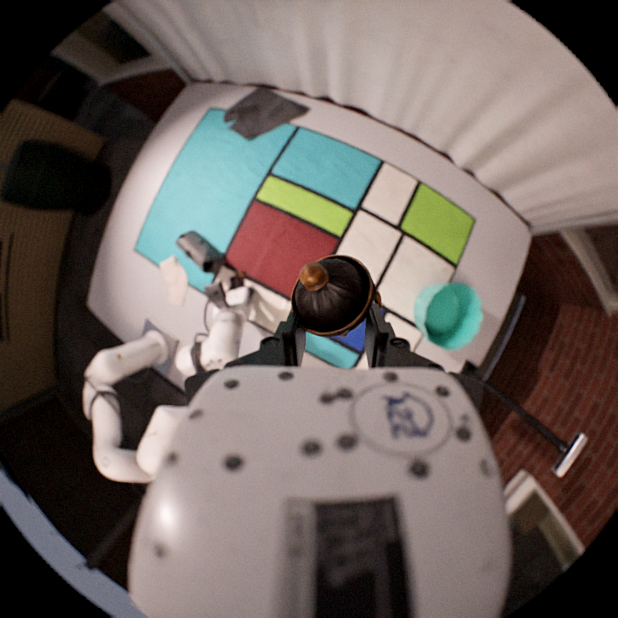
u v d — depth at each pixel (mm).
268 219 693
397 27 204
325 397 69
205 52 425
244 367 89
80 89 1126
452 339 630
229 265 722
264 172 674
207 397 72
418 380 76
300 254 699
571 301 797
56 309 1775
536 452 674
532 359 1056
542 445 660
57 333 1864
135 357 614
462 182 616
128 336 801
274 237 697
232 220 703
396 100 479
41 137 577
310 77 509
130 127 1442
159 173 703
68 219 1510
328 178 661
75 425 1786
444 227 646
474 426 53
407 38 228
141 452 354
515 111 245
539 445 681
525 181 444
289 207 682
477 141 443
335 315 123
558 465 186
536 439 726
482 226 629
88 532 702
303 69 480
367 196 658
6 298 882
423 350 701
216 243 717
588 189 226
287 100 596
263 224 696
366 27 242
